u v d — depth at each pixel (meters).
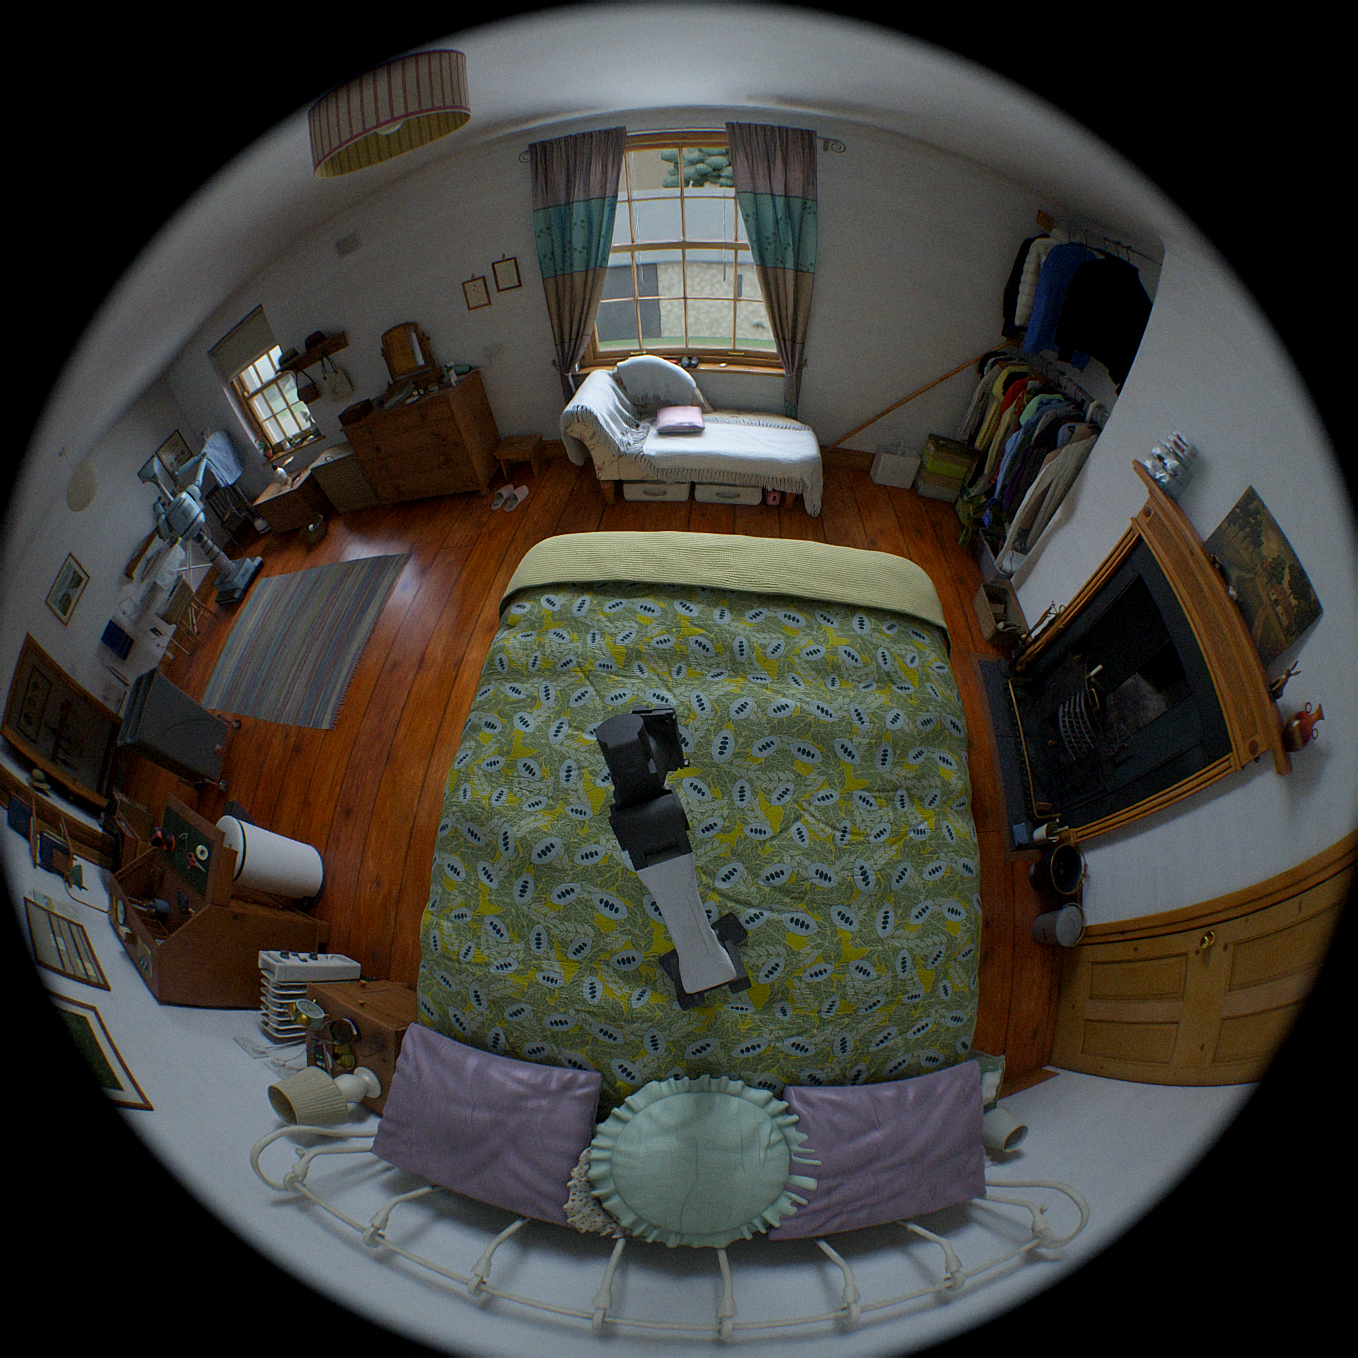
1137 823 1.043
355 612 2.405
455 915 0.930
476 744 1.159
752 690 1.177
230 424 2.104
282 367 1.645
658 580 1.345
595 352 2.349
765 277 1.673
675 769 0.634
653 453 2.288
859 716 1.125
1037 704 1.800
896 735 1.092
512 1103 0.583
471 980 0.833
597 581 1.362
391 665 2.186
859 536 2.516
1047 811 1.647
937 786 1.047
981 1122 0.472
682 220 1.492
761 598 1.333
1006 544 1.926
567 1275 0.254
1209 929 0.481
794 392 2.331
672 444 2.314
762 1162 0.514
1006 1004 1.241
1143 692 1.219
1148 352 0.586
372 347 1.971
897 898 0.903
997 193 0.680
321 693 2.115
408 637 2.273
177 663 2.409
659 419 2.344
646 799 0.500
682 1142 0.552
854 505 2.667
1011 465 1.846
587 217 1.335
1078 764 1.504
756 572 1.350
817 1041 0.747
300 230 0.699
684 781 1.062
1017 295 1.217
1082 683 1.511
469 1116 0.527
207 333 1.076
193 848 0.914
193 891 0.829
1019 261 1.005
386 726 2.003
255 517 3.241
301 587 2.607
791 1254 0.350
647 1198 0.437
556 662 1.252
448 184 0.969
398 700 2.075
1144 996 0.672
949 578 2.351
